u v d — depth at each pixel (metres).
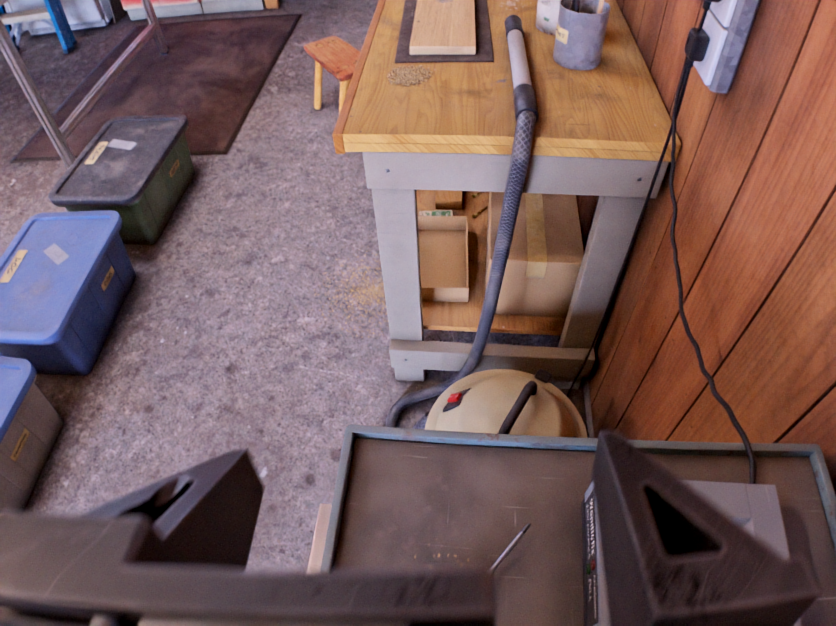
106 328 1.842
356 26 3.335
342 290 1.930
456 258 1.665
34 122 2.889
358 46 3.145
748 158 0.672
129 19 3.765
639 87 1.028
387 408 1.625
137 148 2.115
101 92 2.631
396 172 1.024
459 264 1.648
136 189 1.926
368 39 1.212
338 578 0.075
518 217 1.450
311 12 3.534
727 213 0.736
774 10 0.586
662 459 0.485
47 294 1.630
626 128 0.938
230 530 0.118
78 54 3.445
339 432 1.584
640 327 1.114
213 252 2.093
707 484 0.405
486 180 1.017
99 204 1.921
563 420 1.079
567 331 1.410
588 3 1.052
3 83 3.292
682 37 0.892
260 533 1.406
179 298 1.952
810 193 0.534
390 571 0.075
